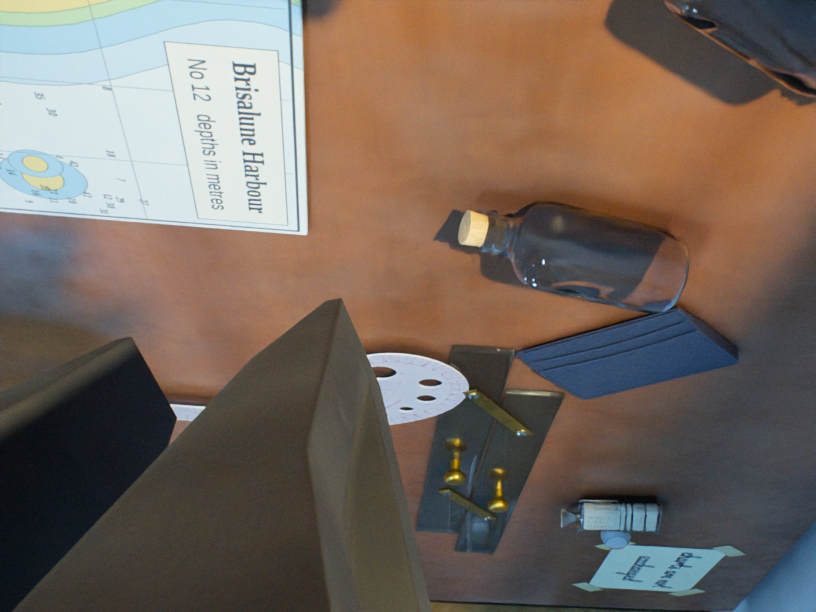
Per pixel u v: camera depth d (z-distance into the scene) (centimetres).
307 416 6.6
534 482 86.5
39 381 9.6
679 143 46.7
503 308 60.9
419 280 58.5
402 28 41.4
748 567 105.0
